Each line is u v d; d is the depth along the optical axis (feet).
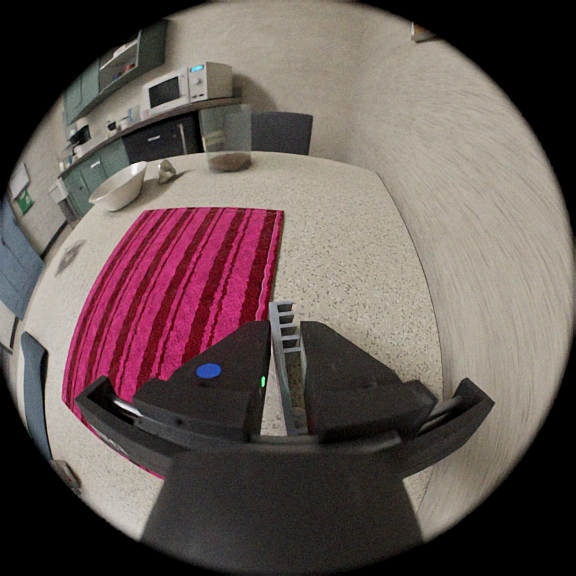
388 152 1.153
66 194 2.832
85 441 0.188
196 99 1.790
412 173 0.843
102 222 0.789
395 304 0.581
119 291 0.525
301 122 1.997
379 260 0.689
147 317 0.487
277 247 0.669
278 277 0.613
